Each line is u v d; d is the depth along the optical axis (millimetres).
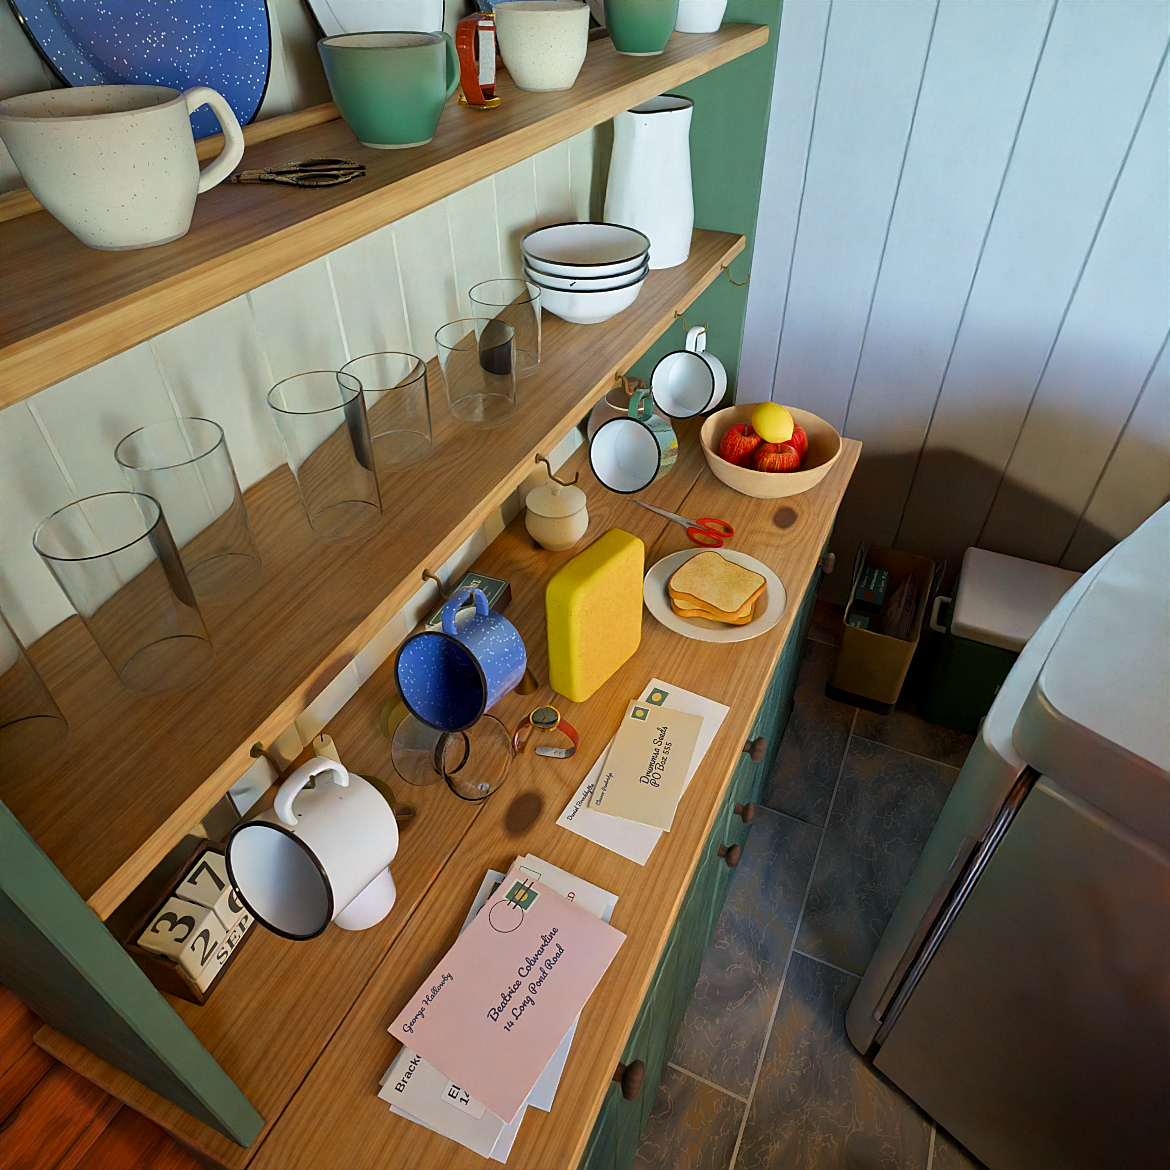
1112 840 867
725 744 949
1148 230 1587
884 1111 1431
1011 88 1545
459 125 642
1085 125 1532
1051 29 1471
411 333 917
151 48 545
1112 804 863
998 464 1988
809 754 2025
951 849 1058
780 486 1255
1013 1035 1133
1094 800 877
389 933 778
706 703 994
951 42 1542
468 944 759
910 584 2140
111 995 462
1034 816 929
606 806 880
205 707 550
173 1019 517
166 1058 522
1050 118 1547
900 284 1836
